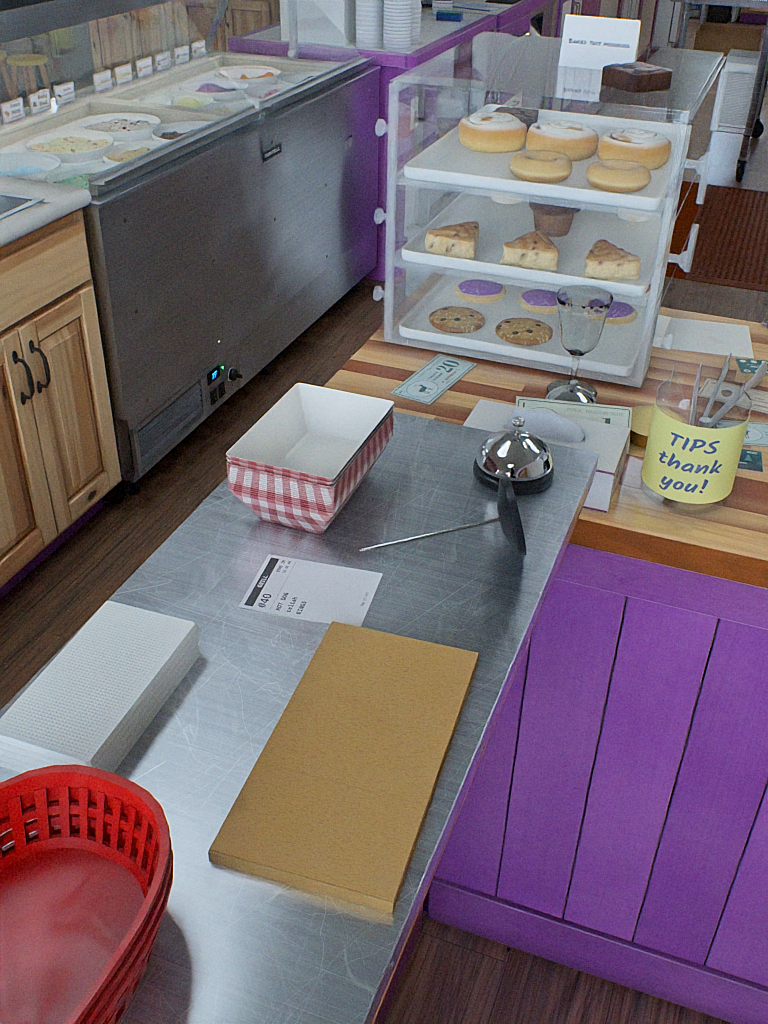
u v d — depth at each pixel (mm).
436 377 1527
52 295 2314
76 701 745
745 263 4564
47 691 753
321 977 605
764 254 4673
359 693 789
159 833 598
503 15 4673
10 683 2284
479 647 852
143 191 2541
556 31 5798
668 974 1654
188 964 610
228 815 689
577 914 1677
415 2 3865
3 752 725
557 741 1487
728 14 10373
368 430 1048
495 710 803
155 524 2809
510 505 911
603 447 1248
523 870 1668
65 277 2343
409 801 702
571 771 1509
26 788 631
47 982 572
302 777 718
